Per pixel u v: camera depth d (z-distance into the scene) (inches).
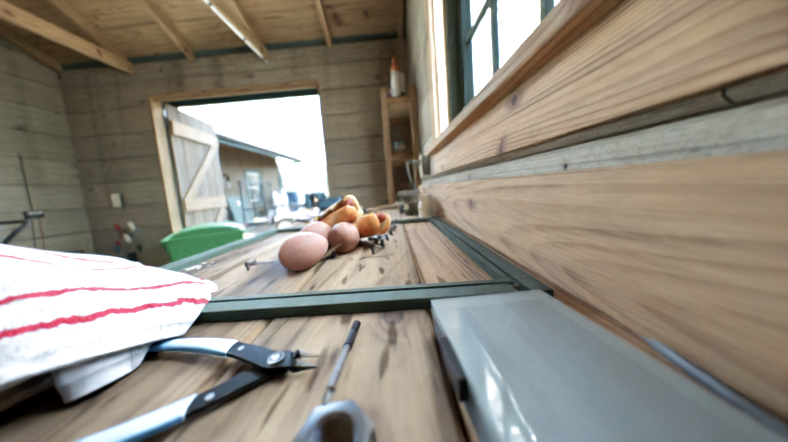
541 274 10.46
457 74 33.19
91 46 66.99
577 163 9.97
